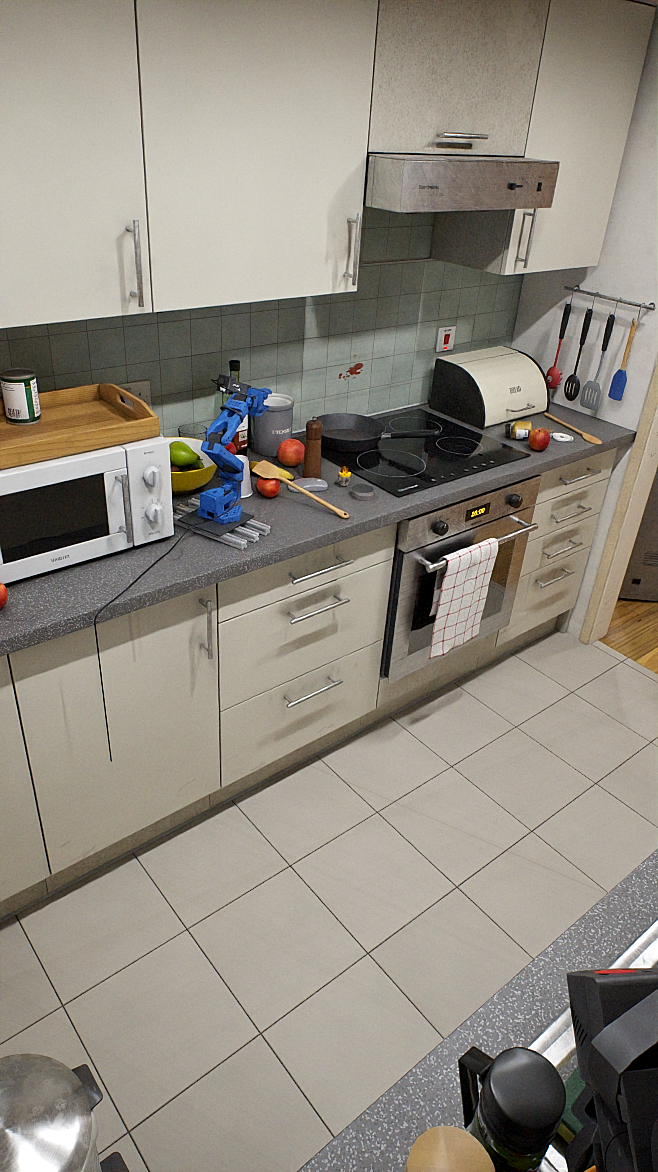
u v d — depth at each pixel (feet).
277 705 7.293
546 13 6.714
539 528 8.914
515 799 8.082
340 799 7.940
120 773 6.375
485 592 8.089
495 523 8.039
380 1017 6.056
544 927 6.819
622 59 7.552
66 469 5.356
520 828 7.753
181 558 5.985
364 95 5.953
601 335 9.093
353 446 7.892
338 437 8.269
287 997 6.152
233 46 5.175
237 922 6.684
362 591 7.344
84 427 5.799
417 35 6.013
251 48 5.256
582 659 10.259
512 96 6.884
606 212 8.439
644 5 7.417
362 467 7.659
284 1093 5.551
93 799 6.311
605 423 9.277
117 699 5.997
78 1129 4.012
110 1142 5.230
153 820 6.898
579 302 9.188
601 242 8.617
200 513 6.397
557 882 7.229
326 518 6.710
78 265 5.168
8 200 4.736
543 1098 2.129
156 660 6.074
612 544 9.751
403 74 6.088
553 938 6.732
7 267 4.899
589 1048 1.518
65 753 5.906
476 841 7.581
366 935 6.652
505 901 7.021
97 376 6.715
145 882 6.968
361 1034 5.937
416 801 7.976
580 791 8.231
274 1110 5.454
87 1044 5.758
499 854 7.467
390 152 6.334
